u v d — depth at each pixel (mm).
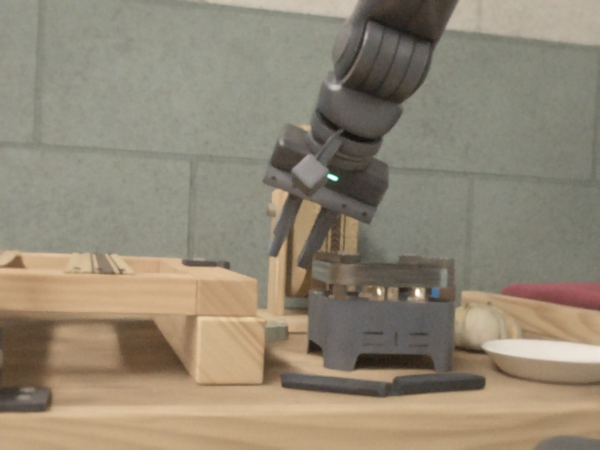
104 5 1099
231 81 1143
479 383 640
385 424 552
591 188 1282
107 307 600
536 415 579
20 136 1077
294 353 796
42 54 1082
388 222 1202
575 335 820
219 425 525
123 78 1107
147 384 607
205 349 608
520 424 576
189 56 1128
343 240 928
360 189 779
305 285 966
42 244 1087
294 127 795
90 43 1096
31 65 1079
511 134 1247
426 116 1213
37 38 1080
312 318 774
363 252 1194
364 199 784
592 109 1279
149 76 1116
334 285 757
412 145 1209
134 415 513
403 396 604
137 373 650
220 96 1139
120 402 541
